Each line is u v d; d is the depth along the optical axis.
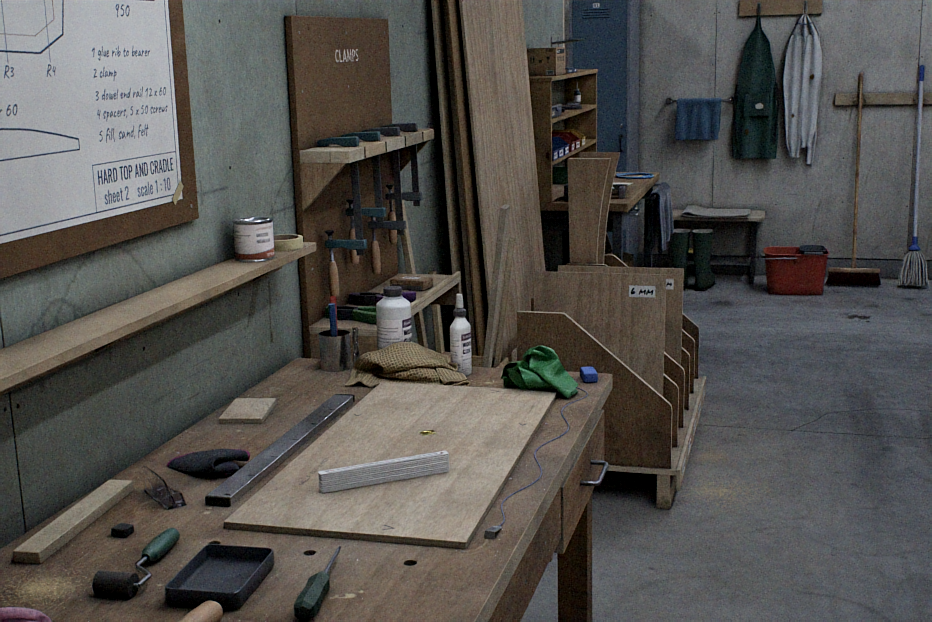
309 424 2.338
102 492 1.996
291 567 1.735
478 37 4.101
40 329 1.940
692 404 4.617
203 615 1.528
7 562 1.778
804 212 7.598
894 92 7.289
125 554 1.796
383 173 3.458
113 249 2.139
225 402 2.587
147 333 2.263
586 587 2.712
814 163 7.513
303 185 2.884
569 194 4.704
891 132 7.346
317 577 1.634
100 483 2.127
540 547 1.966
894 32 7.213
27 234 1.873
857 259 7.579
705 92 7.599
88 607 1.627
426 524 1.847
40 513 1.959
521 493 1.995
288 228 2.875
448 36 3.909
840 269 7.328
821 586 3.377
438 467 2.062
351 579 1.691
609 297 4.079
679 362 4.462
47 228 1.922
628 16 7.184
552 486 2.047
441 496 1.960
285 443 2.230
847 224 7.542
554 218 5.154
